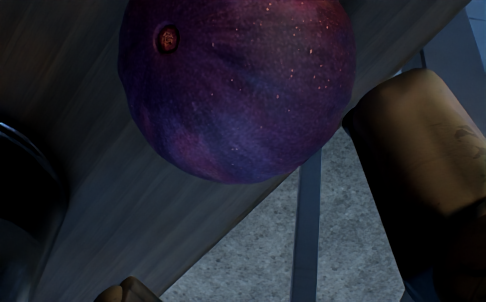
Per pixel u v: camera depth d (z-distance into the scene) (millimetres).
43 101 213
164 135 151
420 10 177
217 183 226
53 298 282
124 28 153
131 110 157
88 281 270
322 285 1730
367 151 74
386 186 65
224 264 1722
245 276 1743
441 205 55
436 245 56
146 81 147
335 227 1588
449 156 62
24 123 220
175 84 142
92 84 206
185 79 141
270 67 137
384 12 179
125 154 223
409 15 178
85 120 216
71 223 249
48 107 214
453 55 324
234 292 1792
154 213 240
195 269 1750
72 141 222
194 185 228
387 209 63
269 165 149
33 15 193
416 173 62
